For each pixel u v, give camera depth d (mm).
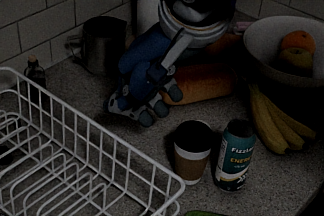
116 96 755
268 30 1174
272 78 1032
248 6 1335
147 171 891
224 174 832
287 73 996
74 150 871
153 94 702
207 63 1159
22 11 986
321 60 1144
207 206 838
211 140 811
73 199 834
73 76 1092
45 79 1079
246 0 1330
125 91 717
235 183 839
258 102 977
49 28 1064
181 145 805
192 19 566
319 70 1127
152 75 517
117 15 1221
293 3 1243
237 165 810
